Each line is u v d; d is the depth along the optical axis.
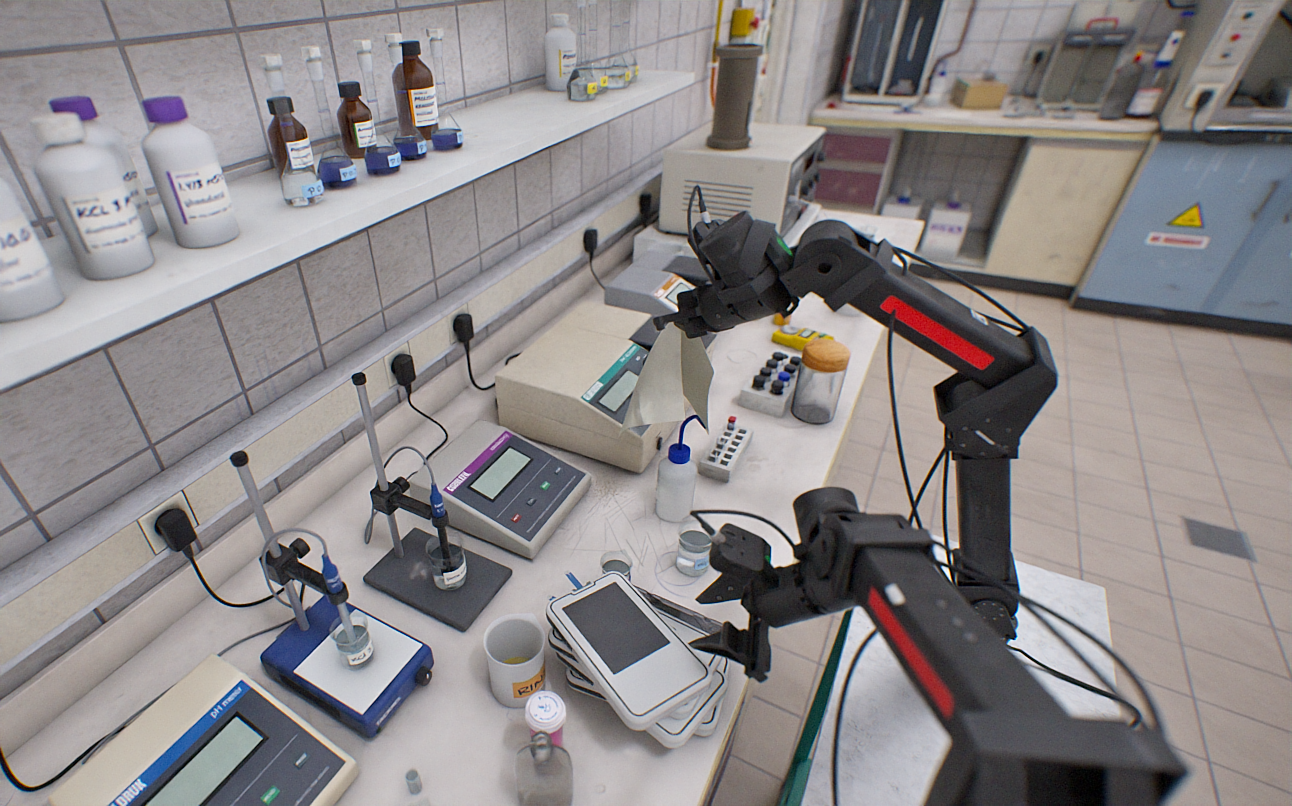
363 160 0.918
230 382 0.947
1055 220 3.411
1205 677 1.787
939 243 3.836
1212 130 2.888
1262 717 1.699
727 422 1.254
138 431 0.849
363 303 1.130
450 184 0.853
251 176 0.876
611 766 0.763
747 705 1.600
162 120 0.596
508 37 1.263
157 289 0.573
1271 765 1.606
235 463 0.707
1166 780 0.348
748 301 0.732
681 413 0.906
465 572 0.969
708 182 1.731
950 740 0.378
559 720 0.693
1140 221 3.142
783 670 1.848
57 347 0.510
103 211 0.567
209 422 0.936
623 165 1.846
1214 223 3.024
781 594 0.663
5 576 0.747
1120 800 0.350
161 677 0.888
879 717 0.817
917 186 4.219
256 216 0.730
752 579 0.699
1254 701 1.732
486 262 1.409
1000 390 0.663
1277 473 2.421
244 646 0.922
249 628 0.947
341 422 1.099
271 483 1.066
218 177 0.637
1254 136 2.812
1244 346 3.133
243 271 0.630
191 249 0.652
